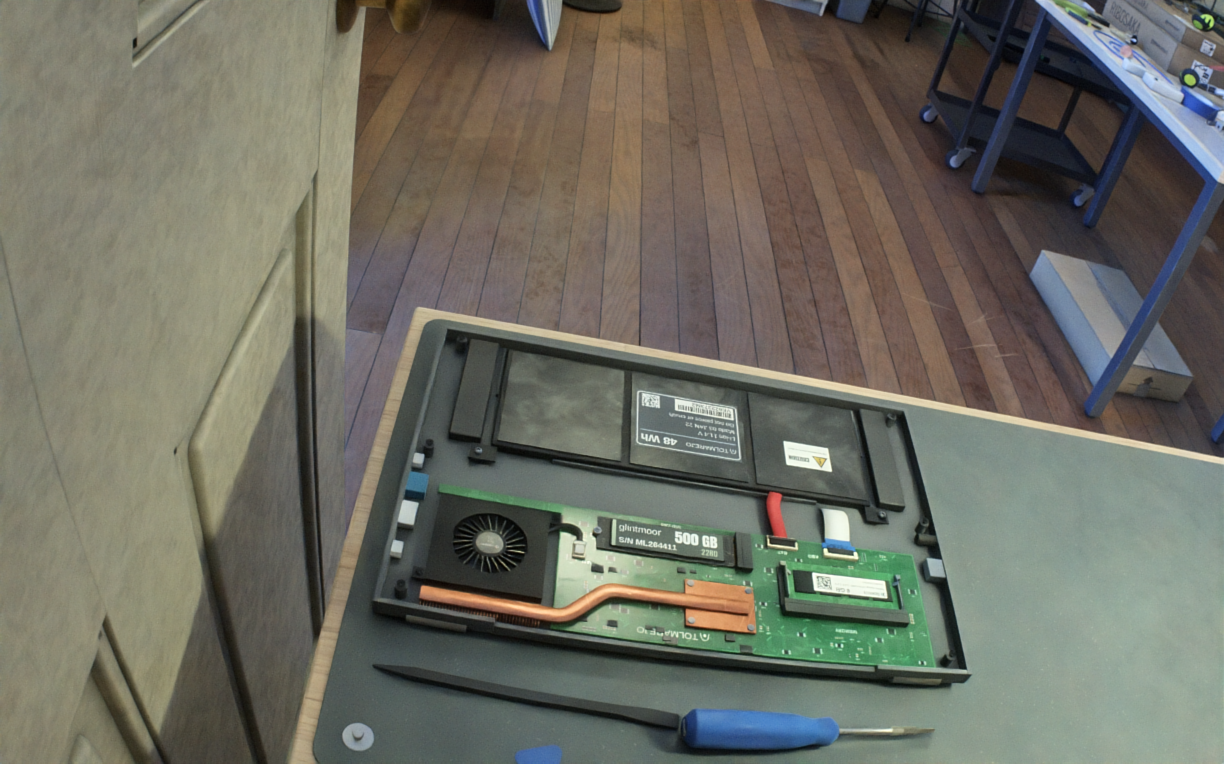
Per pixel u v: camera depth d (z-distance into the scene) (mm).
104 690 363
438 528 478
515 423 545
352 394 1661
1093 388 2067
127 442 354
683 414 580
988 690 477
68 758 324
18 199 230
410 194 2201
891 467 582
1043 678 489
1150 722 471
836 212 2571
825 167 2786
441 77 2742
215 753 538
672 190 2462
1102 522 604
